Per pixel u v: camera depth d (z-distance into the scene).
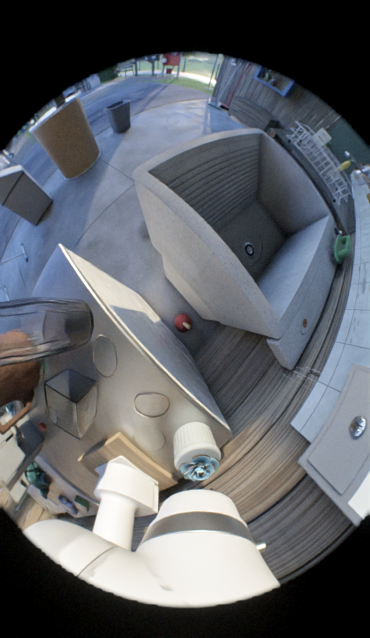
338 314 0.243
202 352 0.976
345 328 0.198
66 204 0.828
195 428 0.235
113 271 0.997
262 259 0.590
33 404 0.189
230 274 0.252
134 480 0.203
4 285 0.728
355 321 0.174
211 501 0.070
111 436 0.237
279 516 0.087
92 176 0.833
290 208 0.441
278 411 0.265
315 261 0.280
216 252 0.243
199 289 0.507
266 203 0.533
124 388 0.233
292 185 0.339
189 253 0.331
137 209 0.967
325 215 0.305
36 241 0.804
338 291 0.272
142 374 0.235
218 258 0.245
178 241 0.324
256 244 0.580
